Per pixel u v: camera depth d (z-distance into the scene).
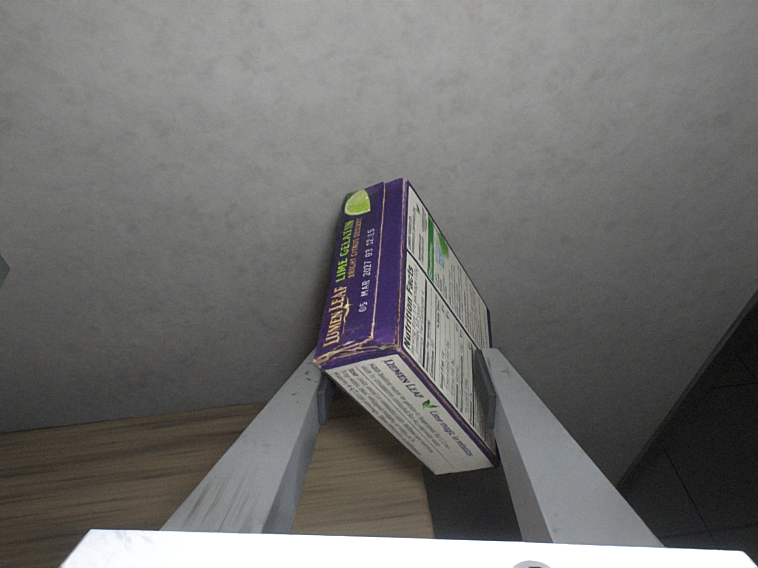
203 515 0.098
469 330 0.197
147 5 0.174
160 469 0.279
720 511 1.037
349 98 0.205
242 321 0.288
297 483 0.124
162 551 0.063
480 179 0.240
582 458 0.115
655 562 0.061
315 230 0.249
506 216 0.257
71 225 0.231
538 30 0.195
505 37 0.195
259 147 0.215
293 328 0.297
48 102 0.192
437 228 0.196
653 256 0.291
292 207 0.238
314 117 0.209
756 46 0.210
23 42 0.177
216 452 0.285
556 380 0.371
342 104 0.206
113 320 0.276
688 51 0.208
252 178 0.225
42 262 0.243
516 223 0.261
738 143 0.243
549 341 0.336
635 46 0.204
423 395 0.154
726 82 0.220
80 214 0.227
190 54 0.186
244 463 0.114
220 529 0.094
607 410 0.411
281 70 0.194
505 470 0.134
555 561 0.061
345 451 0.283
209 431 0.294
